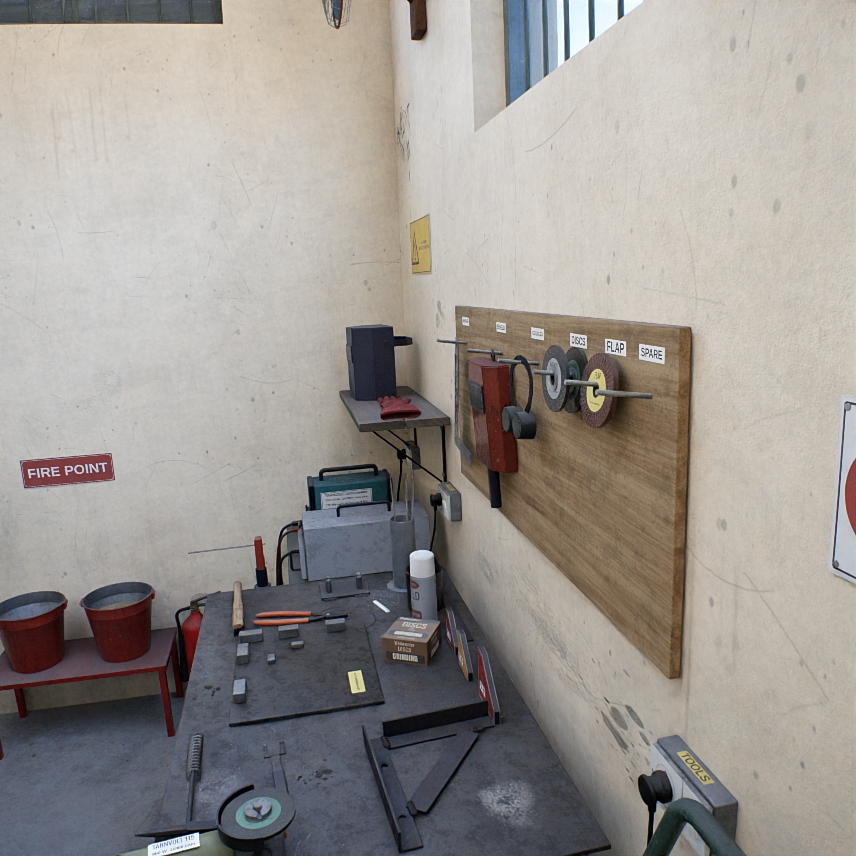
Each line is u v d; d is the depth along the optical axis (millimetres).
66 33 2566
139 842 2239
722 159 819
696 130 864
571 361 1232
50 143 2624
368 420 2301
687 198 898
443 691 1550
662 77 926
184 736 1421
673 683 1034
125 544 2957
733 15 772
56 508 2871
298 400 3003
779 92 715
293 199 2851
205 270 2829
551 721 1584
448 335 2259
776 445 771
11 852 2198
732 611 876
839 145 644
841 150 643
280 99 2770
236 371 2927
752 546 827
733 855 673
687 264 912
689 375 919
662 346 949
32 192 2642
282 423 3006
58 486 2857
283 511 3076
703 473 917
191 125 2719
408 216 2751
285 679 1604
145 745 2743
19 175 2621
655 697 1092
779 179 729
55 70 2582
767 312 767
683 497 951
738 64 773
